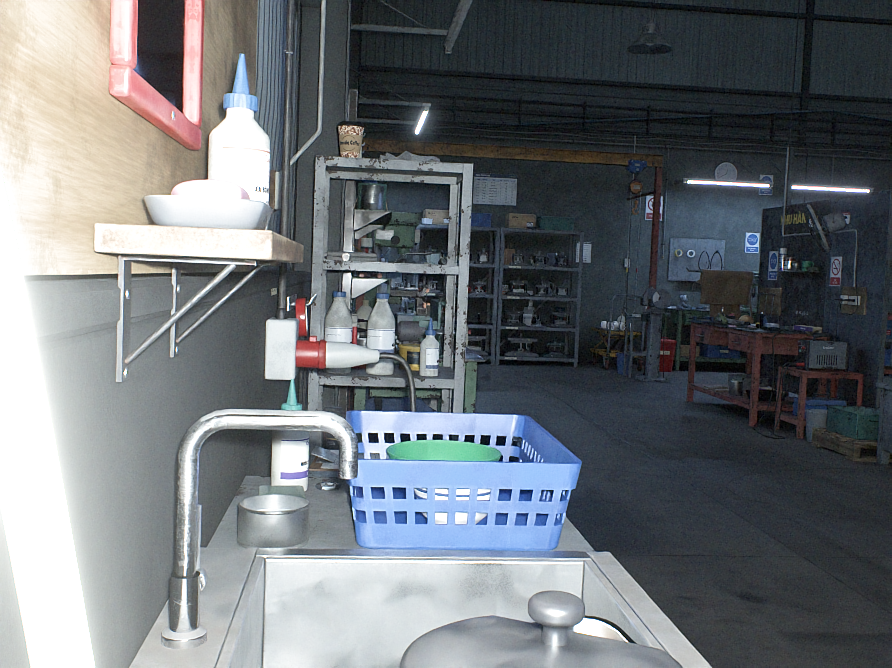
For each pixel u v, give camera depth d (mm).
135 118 738
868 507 5053
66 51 563
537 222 12594
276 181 3007
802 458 6423
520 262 12249
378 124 12462
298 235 3668
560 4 12778
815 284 8247
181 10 860
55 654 109
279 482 1457
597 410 8362
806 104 13107
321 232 2707
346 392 4089
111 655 721
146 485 824
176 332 906
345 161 2706
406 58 12629
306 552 1099
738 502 5046
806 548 4209
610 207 12927
